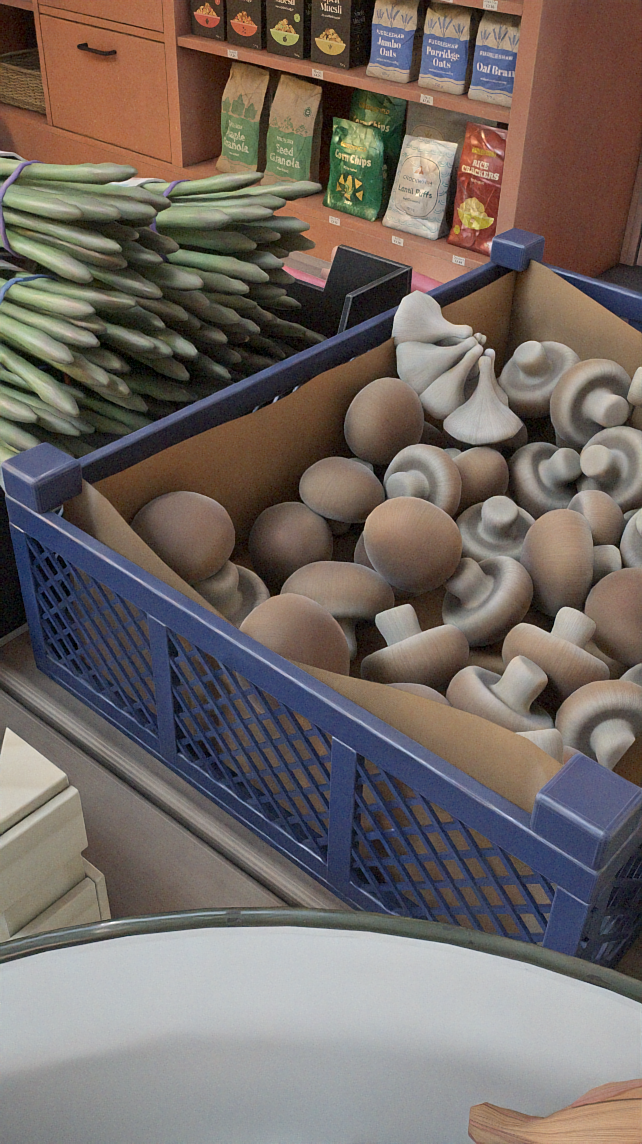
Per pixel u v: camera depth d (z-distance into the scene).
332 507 0.568
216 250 0.684
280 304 0.754
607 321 0.675
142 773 0.493
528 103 2.272
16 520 0.485
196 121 2.998
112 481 0.502
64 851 0.328
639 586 0.521
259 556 0.572
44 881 0.334
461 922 0.418
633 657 0.517
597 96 2.480
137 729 0.498
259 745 0.432
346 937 0.244
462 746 0.379
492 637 0.533
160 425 0.532
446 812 0.397
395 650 0.487
